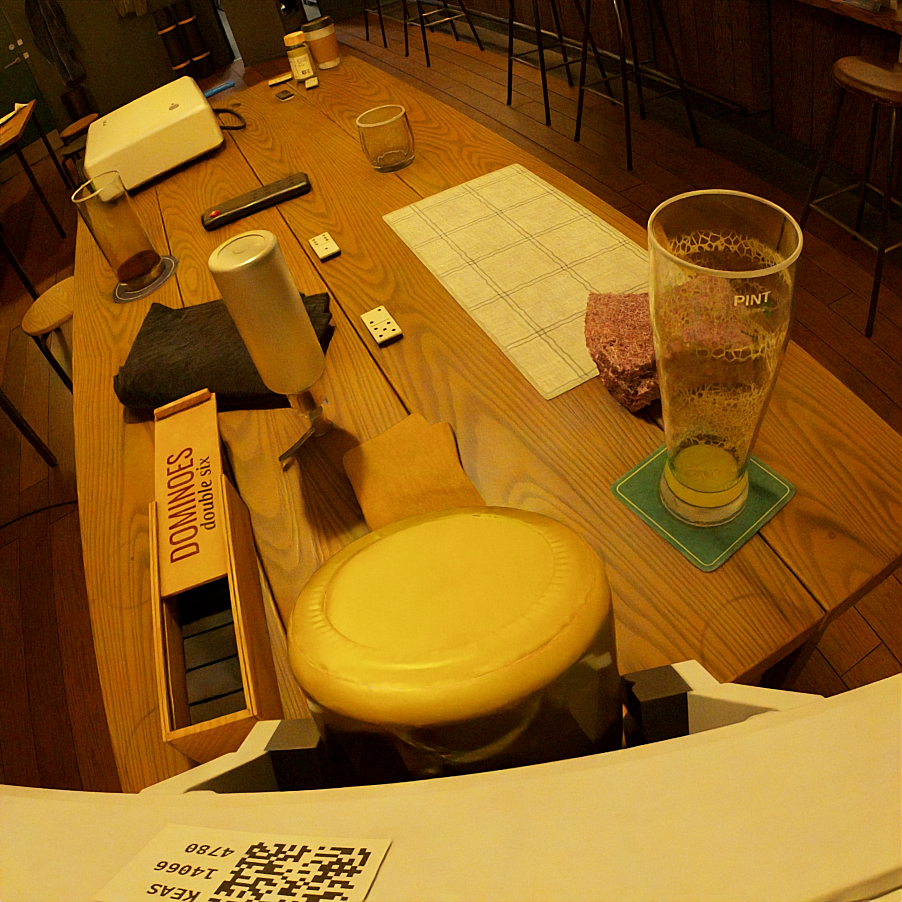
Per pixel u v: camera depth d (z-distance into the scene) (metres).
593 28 3.249
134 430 0.627
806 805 0.055
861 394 1.691
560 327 0.587
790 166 2.470
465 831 0.065
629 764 0.073
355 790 0.078
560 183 0.745
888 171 1.482
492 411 0.543
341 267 0.721
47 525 2.039
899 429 1.592
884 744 0.061
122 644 0.475
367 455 0.512
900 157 1.945
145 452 0.603
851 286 1.961
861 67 1.423
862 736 0.064
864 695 0.074
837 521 0.416
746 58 2.395
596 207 0.699
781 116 2.420
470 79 3.636
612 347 0.508
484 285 0.646
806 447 0.458
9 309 3.158
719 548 0.425
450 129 0.899
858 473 0.434
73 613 1.788
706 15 2.437
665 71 2.946
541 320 0.598
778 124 2.466
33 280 3.297
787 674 0.642
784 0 1.989
